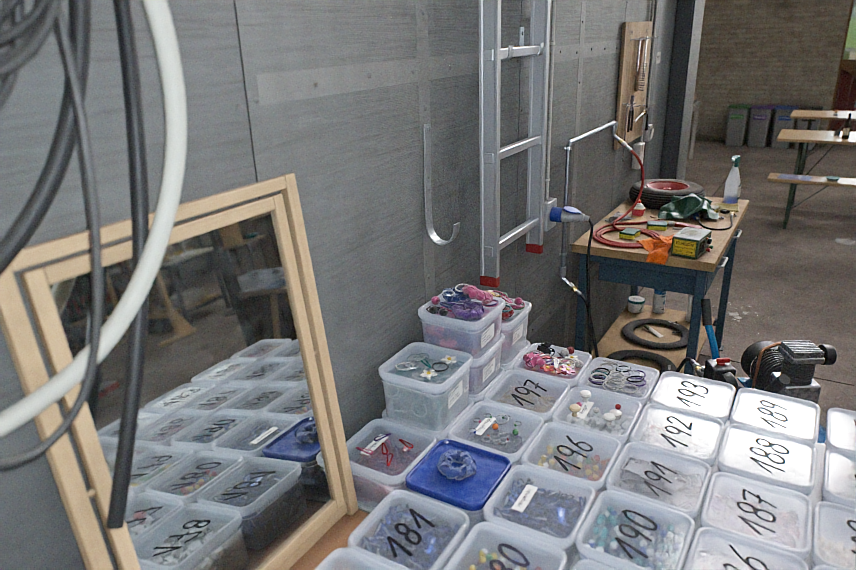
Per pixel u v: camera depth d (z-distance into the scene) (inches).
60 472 36.83
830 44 363.43
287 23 49.30
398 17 61.30
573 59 103.05
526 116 90.81
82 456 38.31
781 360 85.61
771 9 372.26
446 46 69.54
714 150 381.03
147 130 40.64
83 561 41.73
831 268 196.62
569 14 98.45
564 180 108.70
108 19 37.34
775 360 85.69
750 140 387.24
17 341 34.49
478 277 85.90
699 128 412.05
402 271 69.31
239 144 47.20
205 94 43.94
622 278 115.79
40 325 35.69
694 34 181.37
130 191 40.32
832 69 366.66
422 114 67.59
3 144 33.65
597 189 125.85
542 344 79.01
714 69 396.99
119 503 37.95
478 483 57.29
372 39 58.47
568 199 107.07
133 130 37.50
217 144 45.49
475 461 60.21
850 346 149.84
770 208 260.87
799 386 80.90
